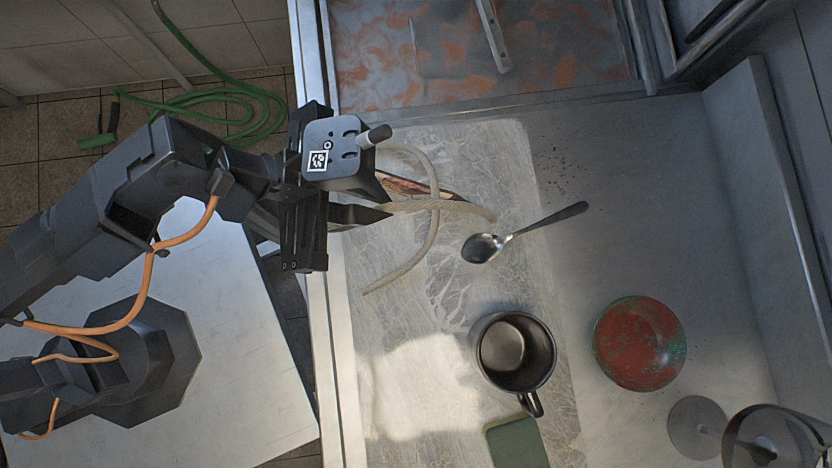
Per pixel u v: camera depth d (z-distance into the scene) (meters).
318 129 0.345
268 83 1.594
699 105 0.698
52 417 0.721
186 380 0.797
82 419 0.792
